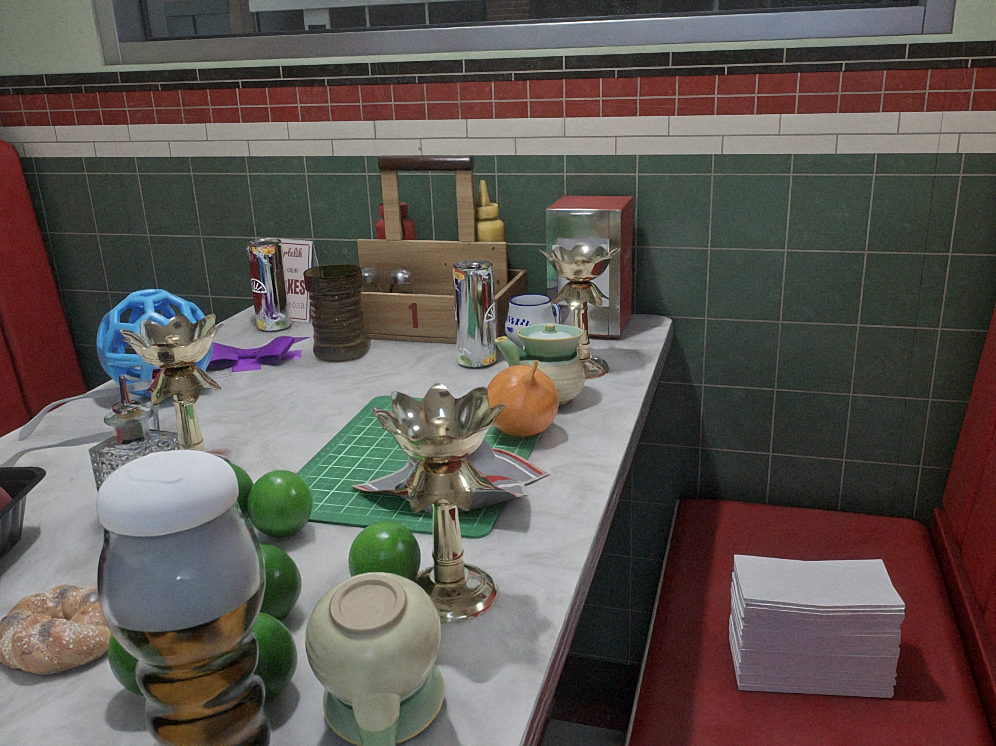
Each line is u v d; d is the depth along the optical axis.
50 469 0.941
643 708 0.999
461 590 0.678
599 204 1.251
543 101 1.327
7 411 1.550
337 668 0.514
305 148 1.459
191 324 0.900
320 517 0.816
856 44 1.190
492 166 1.382
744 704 0.994
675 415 1.436
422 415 0.681
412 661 0.520
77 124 1.564
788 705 0.990
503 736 0.554
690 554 1.285
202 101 1.482
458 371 1.176
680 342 1.393
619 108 1.300
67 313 1.712
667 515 1.500
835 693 1.002
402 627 0.523
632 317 1.374
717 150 1.282
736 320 1.357
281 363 1.233
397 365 1.207
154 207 1.578
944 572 1.263
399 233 1.338
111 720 0.580
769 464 1.419
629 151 1.317
